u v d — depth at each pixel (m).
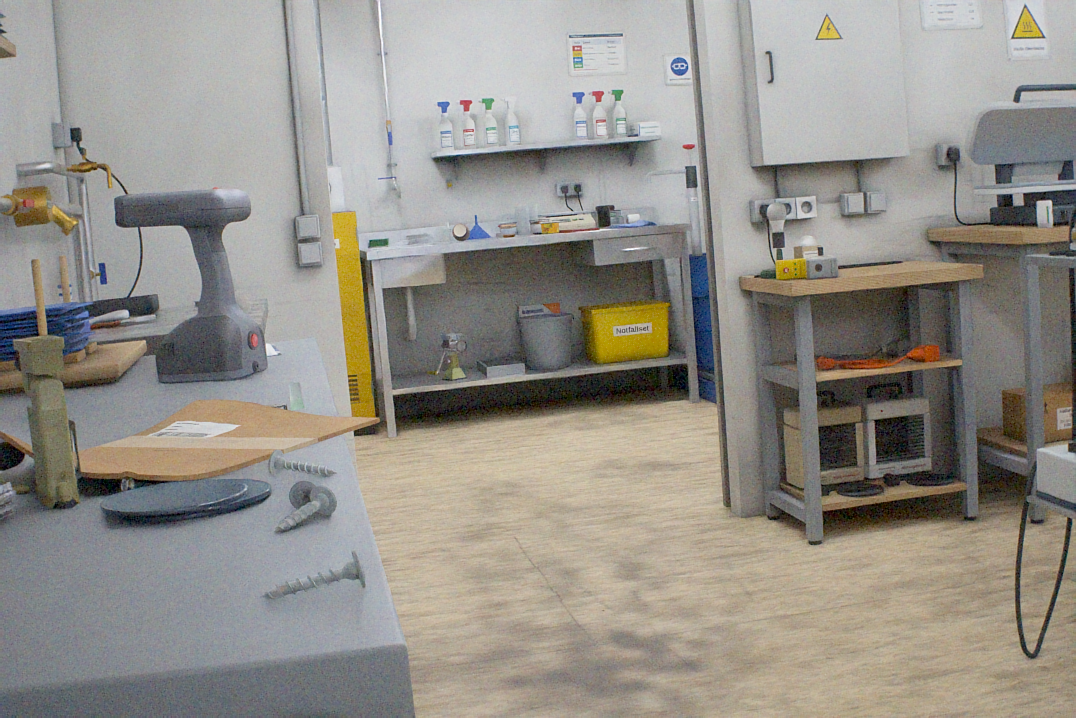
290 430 1.160
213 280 1.650
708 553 3.923
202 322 1.646
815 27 4.044
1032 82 4.330
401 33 6.869
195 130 3.861
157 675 0.550
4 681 0.548
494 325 7.129
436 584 3.844
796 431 4.071
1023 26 4.300
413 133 6.939
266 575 0.698
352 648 0.567
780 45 4.030
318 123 3.924
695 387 6.719
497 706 2.849
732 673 2.920
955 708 2.580
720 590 3.546
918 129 4.271
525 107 7.030
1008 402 4.169
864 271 3.974
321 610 0.627
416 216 6.990
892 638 3.032
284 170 3.922
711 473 5.027
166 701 0.552
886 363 3.930
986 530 3.859
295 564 0.716
